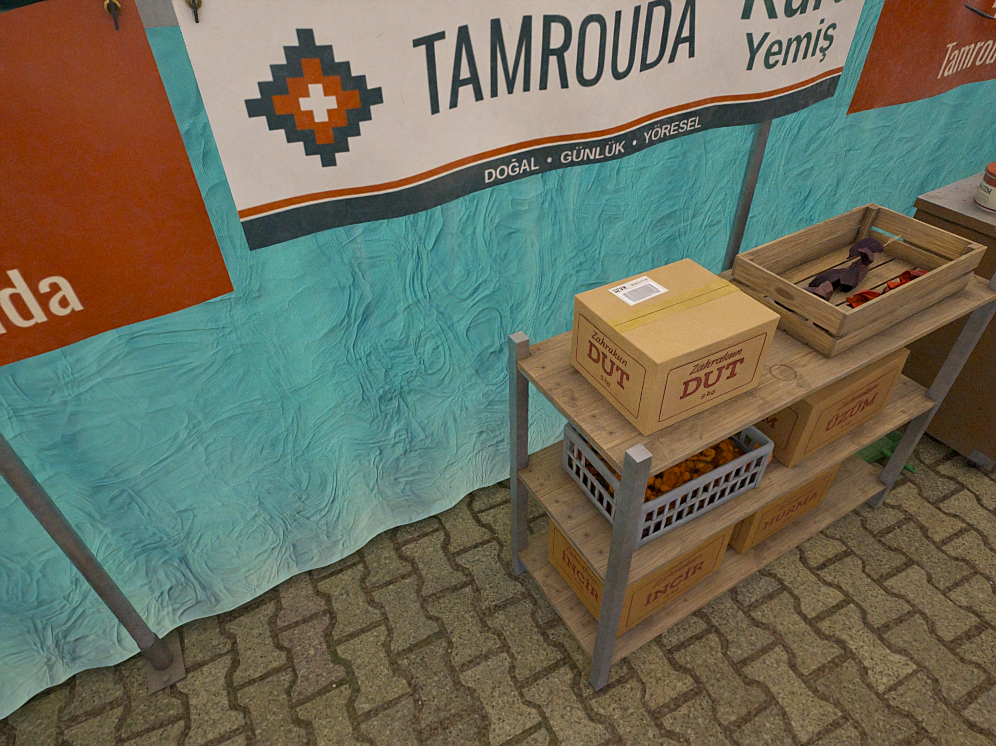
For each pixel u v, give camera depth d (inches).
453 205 57.25
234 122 41.77
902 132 89.83
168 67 40.66
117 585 62.36
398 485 76.27
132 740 62.98
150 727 63.99
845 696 64.32
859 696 64.29
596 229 69.15
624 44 53.70
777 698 64.39
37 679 64.33
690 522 58.35
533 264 67.23
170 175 41.47
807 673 66.26
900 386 72.08
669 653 68.39
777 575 75.31
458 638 70.25
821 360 53.38
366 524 77.08
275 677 67.45
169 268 44.79
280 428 61.34
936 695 64.26
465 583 75.66
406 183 50.28
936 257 62.02
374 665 68.16
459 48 46.90
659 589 63.57
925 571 75.22
